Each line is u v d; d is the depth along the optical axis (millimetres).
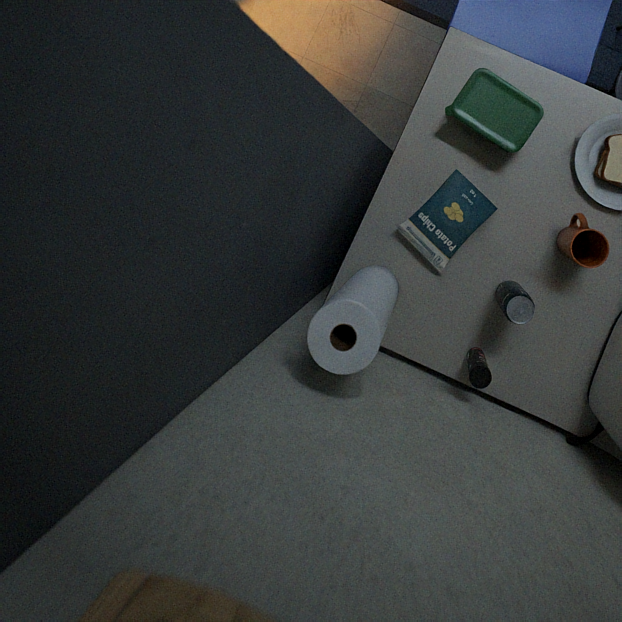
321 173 605
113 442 398
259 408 545
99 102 206
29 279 229
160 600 364
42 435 315
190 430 482
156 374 391
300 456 499
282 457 489
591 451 856
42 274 232
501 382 846
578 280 860
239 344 581
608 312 856
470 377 748
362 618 411
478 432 722
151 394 405
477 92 820
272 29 1646
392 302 736
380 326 589
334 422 581
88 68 196
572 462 777
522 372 848
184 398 483
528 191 870
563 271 861
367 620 411
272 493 450
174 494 429
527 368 848
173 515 417
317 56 1640
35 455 324
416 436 632
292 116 423
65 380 295
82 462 377
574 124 880
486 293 857
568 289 858
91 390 323
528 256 862
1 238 209
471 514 540
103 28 195
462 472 600
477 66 887
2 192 198
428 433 653
